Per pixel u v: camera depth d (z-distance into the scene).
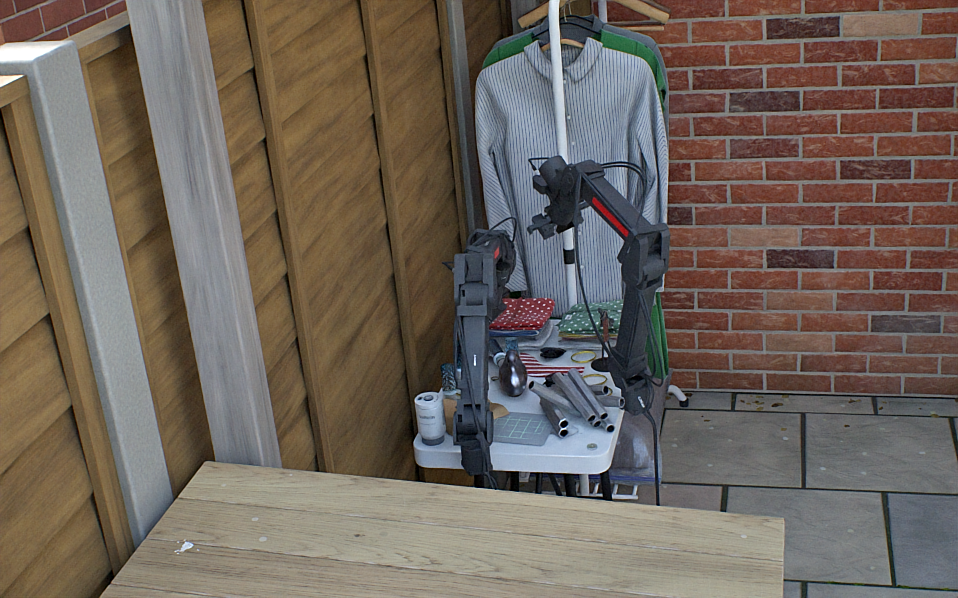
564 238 3.358
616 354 2.882
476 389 2.727
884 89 3.940
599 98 3.268
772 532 1.731
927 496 3.793
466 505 1.807
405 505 1.811
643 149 3.286
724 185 4.167
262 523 1.779
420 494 1.835
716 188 4.177
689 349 4.434
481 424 2.709
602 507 1.795
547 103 3.330
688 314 4.378
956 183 4.007
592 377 3.094
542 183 2.958
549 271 3.489
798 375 4.385
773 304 4.298
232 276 1.862
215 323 1.891
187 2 1.717
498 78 3.315
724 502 3.860
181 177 1.805
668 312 4.391
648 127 3.260
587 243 3.451
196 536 1.754
